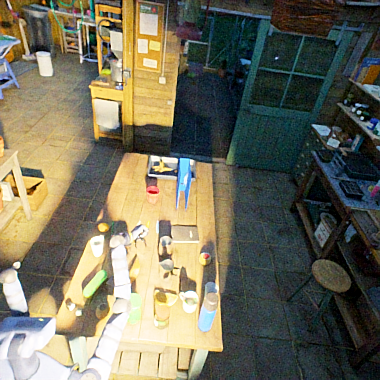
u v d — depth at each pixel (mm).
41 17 6955
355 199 2678
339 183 2824
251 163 4496
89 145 4432
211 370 2174
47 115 5003
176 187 2512
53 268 2667
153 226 2135
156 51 3638
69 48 8066
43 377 1088
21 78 6132
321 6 1172
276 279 2917
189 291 1658
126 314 1354
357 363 2292
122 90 4044
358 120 3288
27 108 5102
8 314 2299
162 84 3882
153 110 4099
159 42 3577
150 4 3349
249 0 3307
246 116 4059
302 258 3191
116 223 2110
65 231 3032
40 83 6073
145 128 4267
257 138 4253
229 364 2224
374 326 2361
